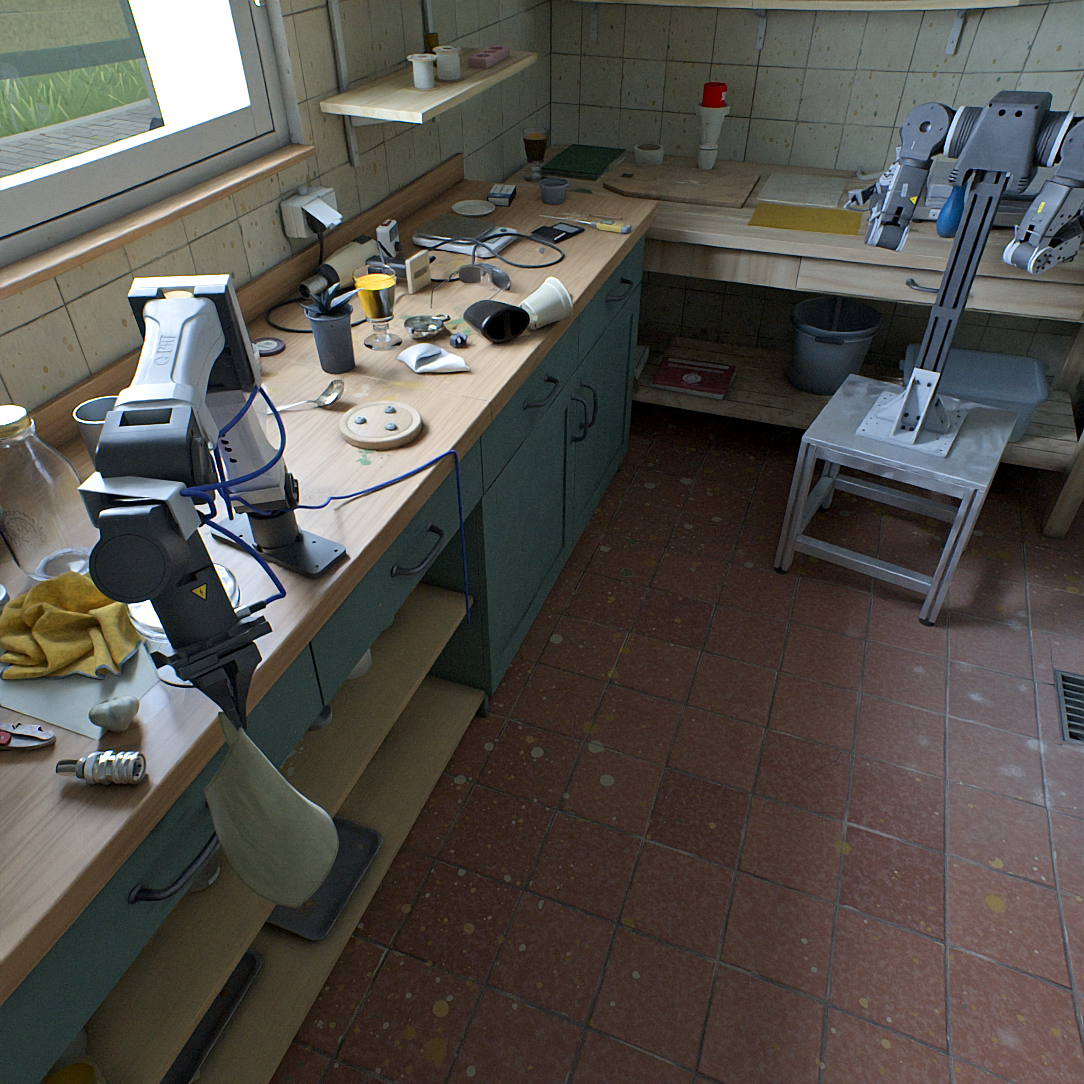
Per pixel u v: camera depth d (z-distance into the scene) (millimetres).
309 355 1747
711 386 3012
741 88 2991
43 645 1065
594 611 2471
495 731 2135
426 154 2460
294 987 1573
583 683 2256
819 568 2618
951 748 2102
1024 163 1879
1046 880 1846
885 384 2528
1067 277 2274
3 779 960
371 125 2177
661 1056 1577
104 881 906
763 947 1726
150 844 1003
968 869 1860
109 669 1058
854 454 2264
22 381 1417
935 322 2168
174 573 676
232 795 860
